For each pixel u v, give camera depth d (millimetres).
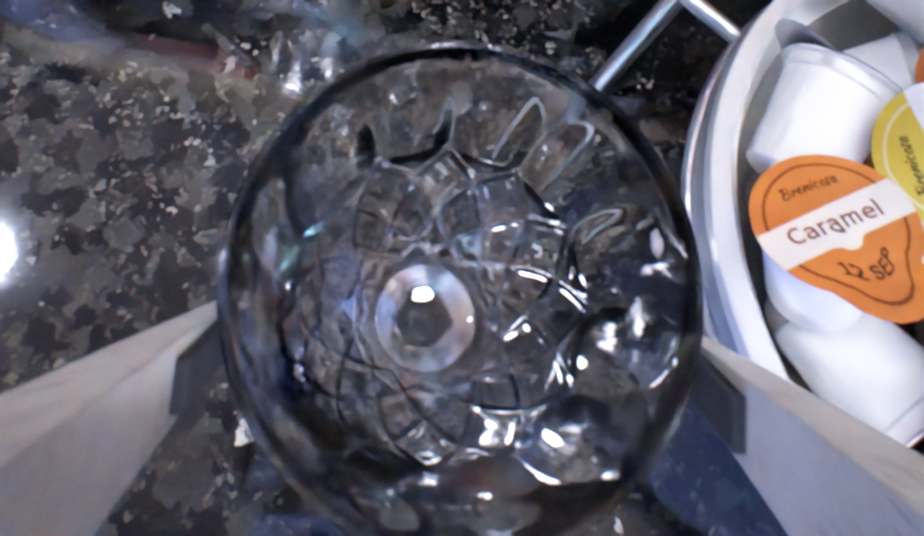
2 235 288
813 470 100
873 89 223
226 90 322
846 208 202
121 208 297
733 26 265
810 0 270
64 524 89
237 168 309
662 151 337
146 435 110
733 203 219
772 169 213
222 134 314
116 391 98
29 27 323
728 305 212
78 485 91
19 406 89
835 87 225
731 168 224
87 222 293
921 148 211
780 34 243
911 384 206
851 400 211
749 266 280
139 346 115
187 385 119
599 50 354
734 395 121
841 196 205
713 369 132
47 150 303
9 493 76
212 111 318
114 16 330
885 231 197
